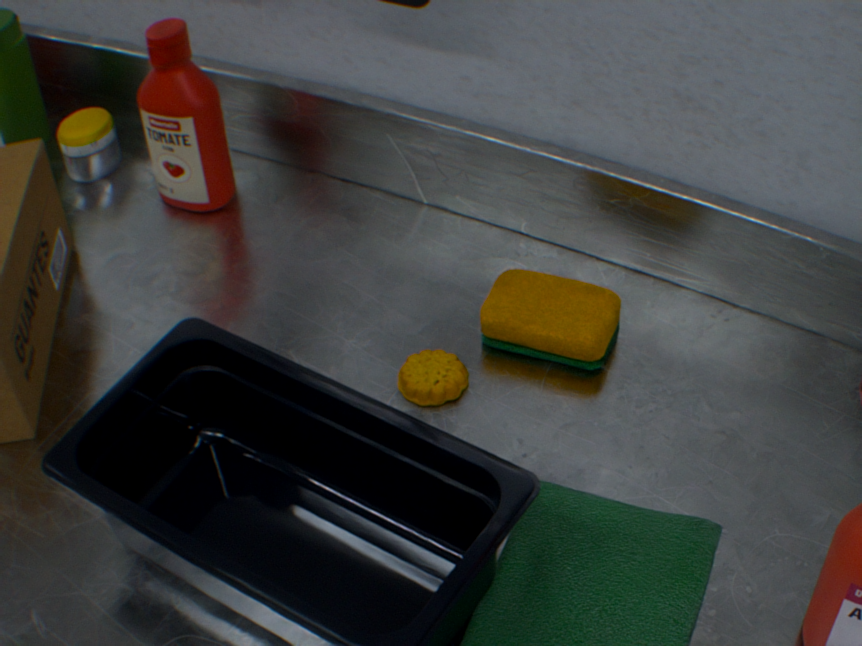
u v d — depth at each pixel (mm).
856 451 943
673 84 907
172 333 837
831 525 898
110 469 818
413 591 836
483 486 797
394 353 972
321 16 985
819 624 793
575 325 953
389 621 820
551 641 818
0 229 859
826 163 907
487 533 749
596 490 902
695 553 866
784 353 1001
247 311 993
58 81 1147
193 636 805
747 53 856
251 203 1081
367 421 810
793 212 959
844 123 870
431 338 985
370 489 866
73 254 1031
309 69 1043
